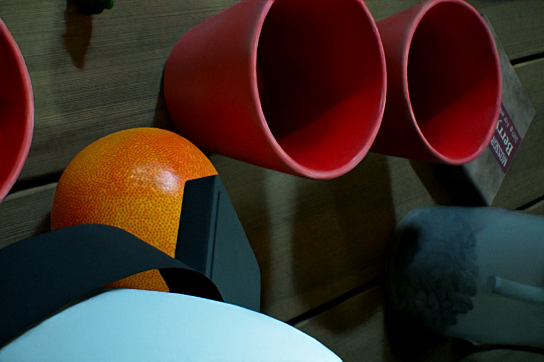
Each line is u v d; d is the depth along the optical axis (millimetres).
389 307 610
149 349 66
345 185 574
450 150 526
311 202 550
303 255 545
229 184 500
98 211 353
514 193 733
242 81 389
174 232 354
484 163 647
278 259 529
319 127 472
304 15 459
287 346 72
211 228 92
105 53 438
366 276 591
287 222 535
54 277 73
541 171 766
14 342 67
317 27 463
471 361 660
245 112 394
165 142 375
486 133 530
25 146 305
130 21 449
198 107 431
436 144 540
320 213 557
